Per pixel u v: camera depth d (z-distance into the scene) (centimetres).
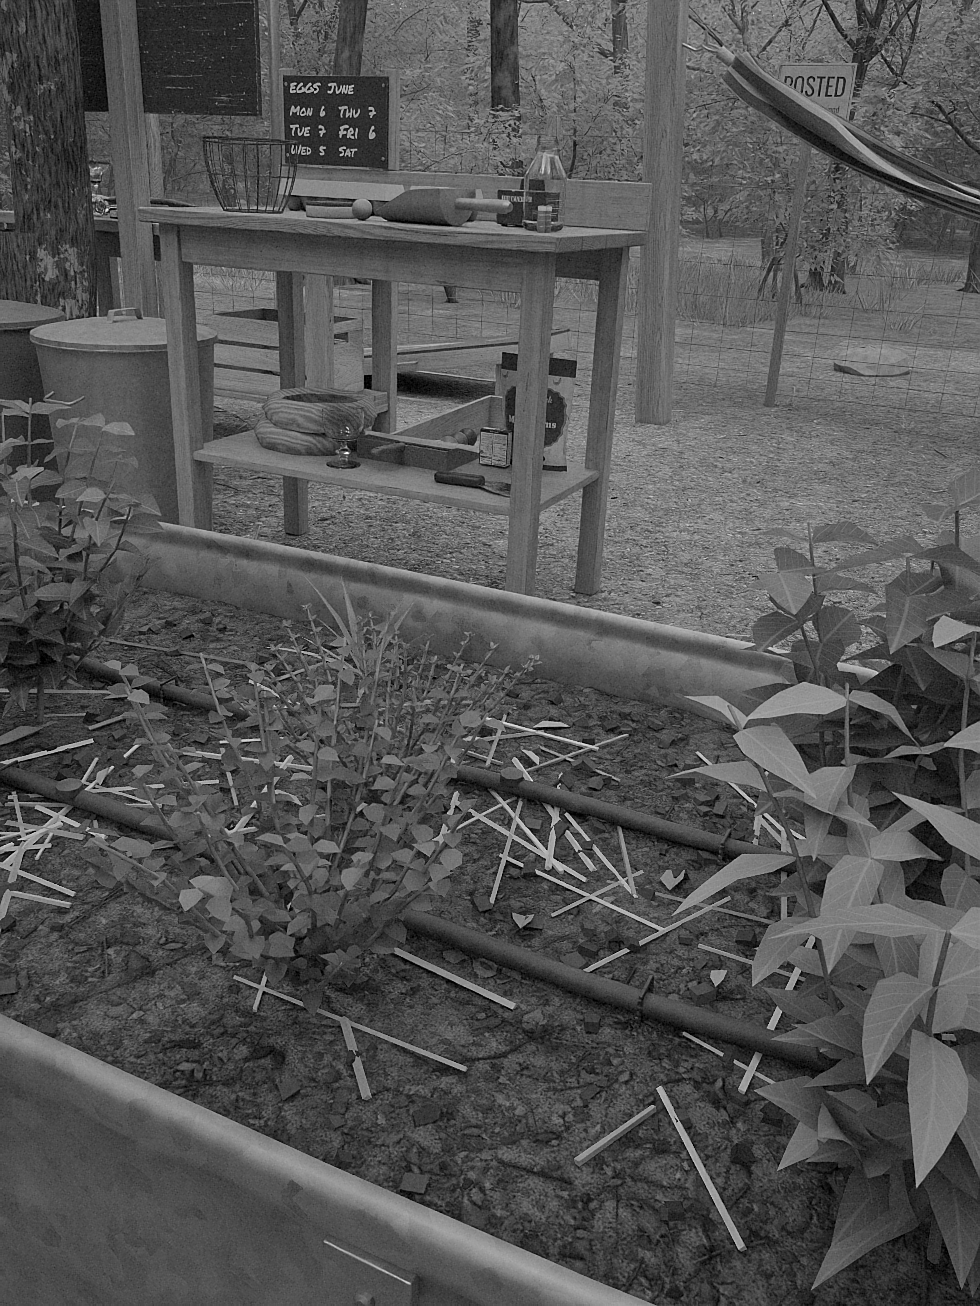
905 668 48.4
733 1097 54.5
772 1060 57.2
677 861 73.9
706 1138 52.5
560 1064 56.6
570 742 88.5
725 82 420.9
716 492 375.0
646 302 461.1
